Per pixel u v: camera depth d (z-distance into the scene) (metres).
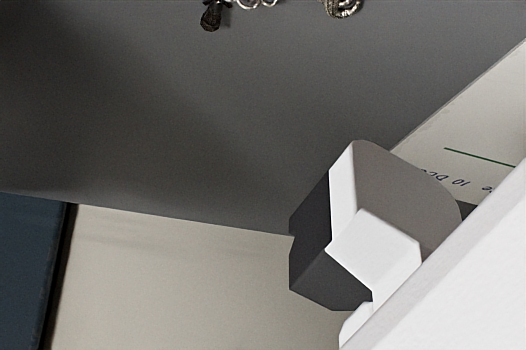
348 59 0.340
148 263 0.553
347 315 0.557
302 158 0.413
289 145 0.404
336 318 0.556
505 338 0.070
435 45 0.327
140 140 0.415
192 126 0.398
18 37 0.351
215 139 0.406
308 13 0.318
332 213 0.129
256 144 0.406
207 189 0.453
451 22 0.314
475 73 0.340
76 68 0.366
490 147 0.384
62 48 0.354
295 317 0.553
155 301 0.545
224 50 0.344
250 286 0.556
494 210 0.079
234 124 0.393
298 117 0.382
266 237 0.568
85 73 0.369
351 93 0.361
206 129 0.399
